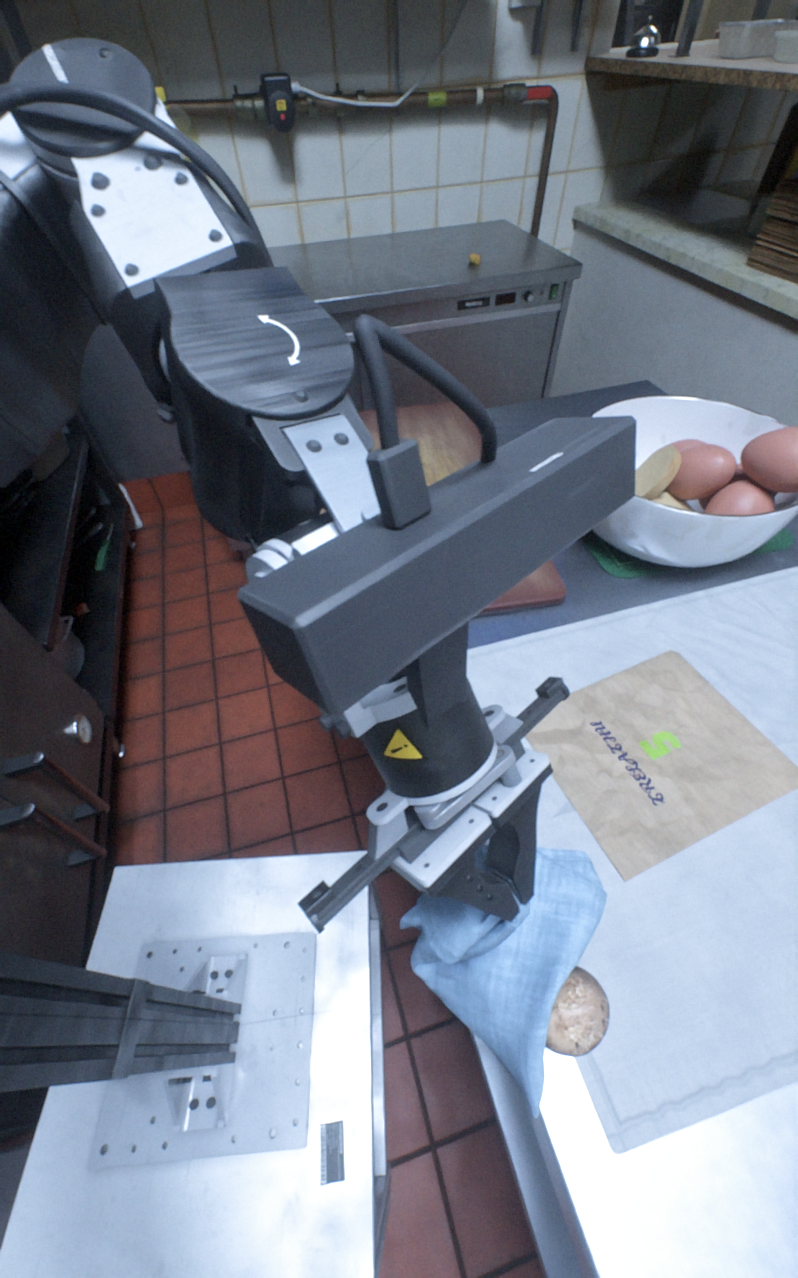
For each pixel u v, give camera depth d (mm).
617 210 1697
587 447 137
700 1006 317
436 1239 861
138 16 1240
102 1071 367
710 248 1405
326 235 1635
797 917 346
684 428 623
